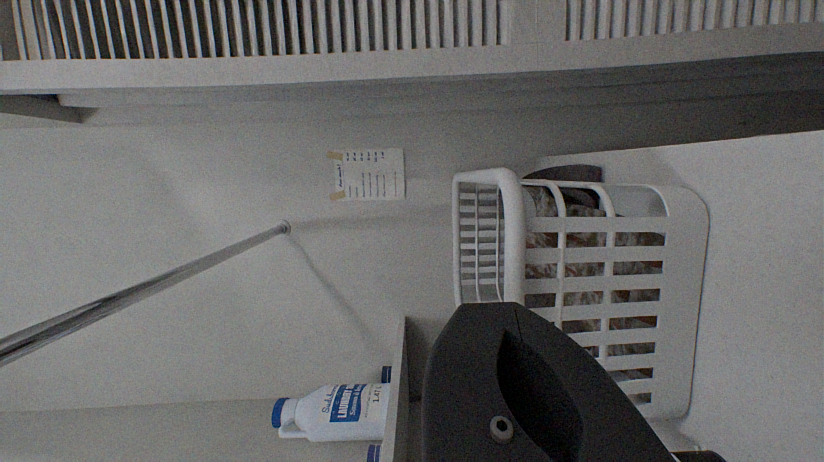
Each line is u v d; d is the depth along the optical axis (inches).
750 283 11.66
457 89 26.63
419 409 35.49
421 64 21.90
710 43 21.48
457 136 31.60
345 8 22.03
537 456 3.00
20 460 31.90
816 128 31.10
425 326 35.94
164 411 37.16
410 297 35.23
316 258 34.43
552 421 4.09
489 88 26.58
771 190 10.91
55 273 35.16
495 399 3.55
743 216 11.80
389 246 34.04
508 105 29.08
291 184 32.80
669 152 14.95
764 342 11.33
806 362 10.20
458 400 3.56
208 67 22.17
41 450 33.05
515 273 12.12
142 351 37.05
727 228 12.38
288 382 37.71
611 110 30.91
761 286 11.32
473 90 26.64
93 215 33.76
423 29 21.75
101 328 36.48
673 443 15.58
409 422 33.74
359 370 37.24
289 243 34.12
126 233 34.13
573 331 22.19
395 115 30.79
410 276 34.72
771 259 10.99
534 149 31.76
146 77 22.33
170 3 25.51
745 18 21.43
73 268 35.02
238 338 36.58
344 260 34.44
